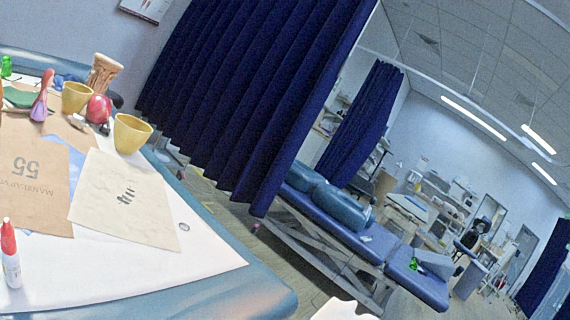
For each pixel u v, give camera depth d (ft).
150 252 1.173
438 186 23.806
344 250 6.296
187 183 8.223
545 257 9.062
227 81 5.373
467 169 22.813
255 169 4.747
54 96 1.968
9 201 0.738
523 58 7.877
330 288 6.713
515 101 11.983
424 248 17.707
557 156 11.479
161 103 6.336
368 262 5.821
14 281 0.480
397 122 27.066
